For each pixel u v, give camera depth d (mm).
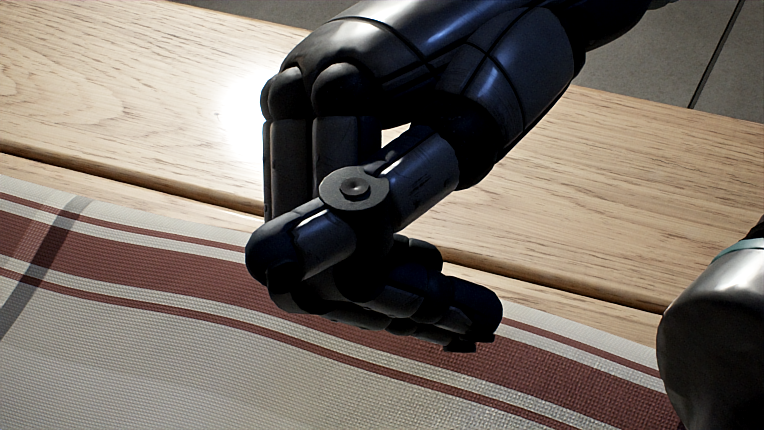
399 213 505
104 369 962
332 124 522
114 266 994
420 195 509
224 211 1413
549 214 1365
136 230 1005
